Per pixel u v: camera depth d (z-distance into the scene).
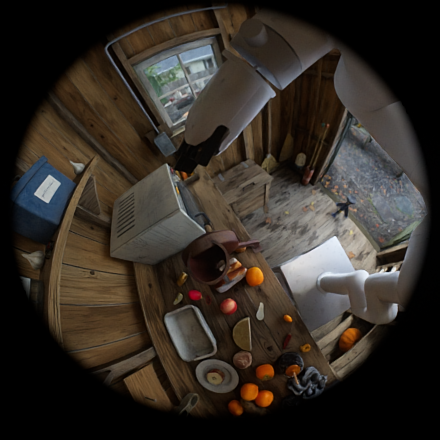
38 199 0.122
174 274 0.572
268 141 1.191
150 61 0.419
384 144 0.076
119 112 0.567
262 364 0.284
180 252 0.623
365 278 0.245
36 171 0.120
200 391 0.234
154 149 0.897
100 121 0.535
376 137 0.082
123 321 0.314
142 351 0.251
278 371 0.250
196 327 0.420
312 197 1.429
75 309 0.189
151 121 0.671
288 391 0.181
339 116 0.674
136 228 0.404
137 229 0.400
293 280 0.564
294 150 1.541
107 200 0.593
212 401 0.208
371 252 0.877
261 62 0.062
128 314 0.355
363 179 1.281
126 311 0.356
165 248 0.520
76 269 0.268
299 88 0.837
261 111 1.007
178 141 0.943
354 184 1.312
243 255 0.536
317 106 0.835
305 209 1.383
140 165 0.936
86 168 0.297
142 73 0.458
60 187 0.189
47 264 0.116
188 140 0.123
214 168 1.344
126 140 0.731
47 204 0.143
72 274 0.244
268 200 1.486
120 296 0.378
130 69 0.378
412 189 0.835
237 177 1.240
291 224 1.358
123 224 0.438
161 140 0.774
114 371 0.127
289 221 1.381
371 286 0.185
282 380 0.221
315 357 0.237
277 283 0.440
